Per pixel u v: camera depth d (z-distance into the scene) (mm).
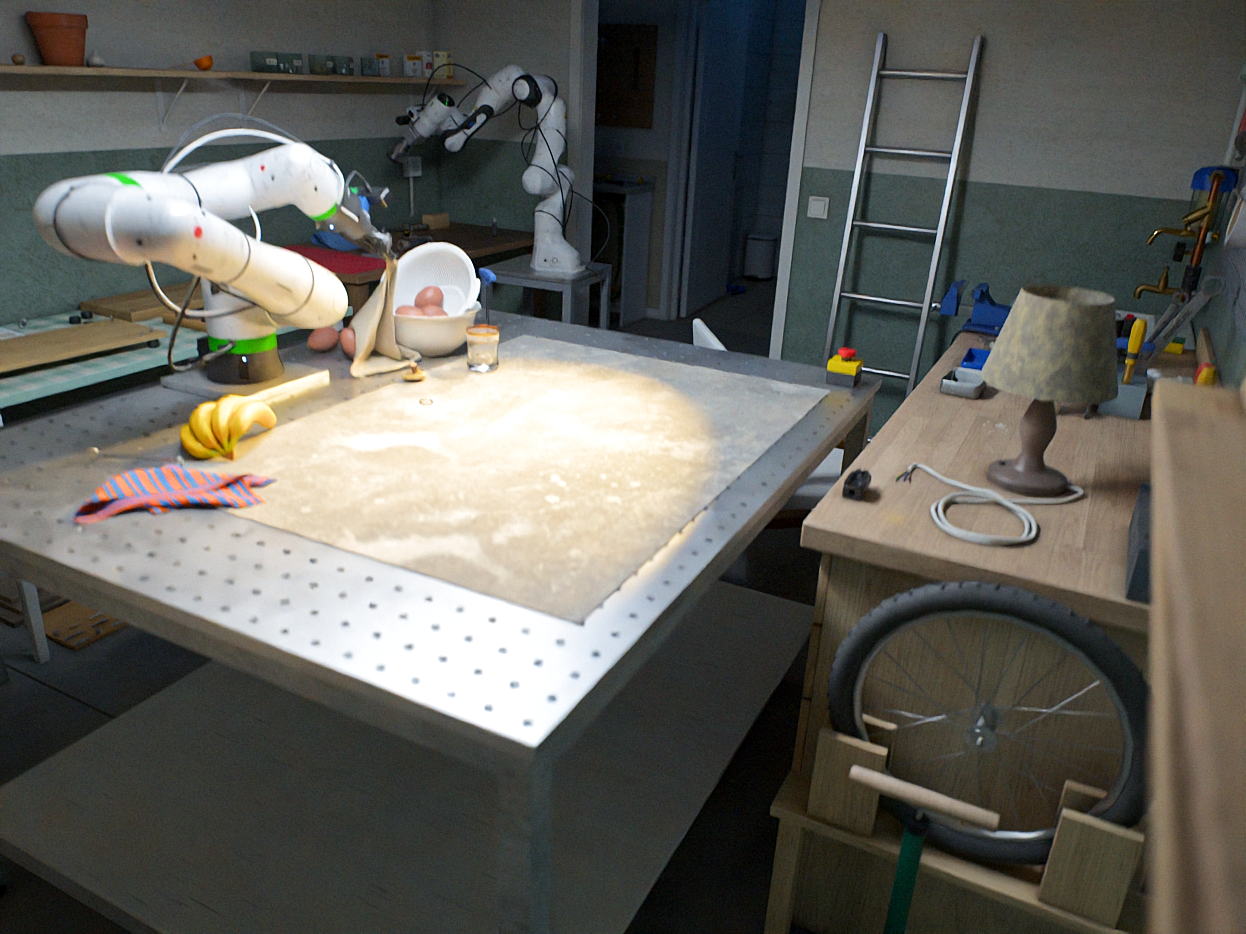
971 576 1455
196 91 3311
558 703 1051
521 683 1082
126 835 1708
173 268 3382
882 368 3870
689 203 6359
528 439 1797
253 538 1378
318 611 1205
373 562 1328
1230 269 2360
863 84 3559
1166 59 3106
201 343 2026
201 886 1611
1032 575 1422
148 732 1972
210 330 1945
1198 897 338
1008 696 1522
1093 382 1585
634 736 2036
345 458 1668
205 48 3306
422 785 1866
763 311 6974
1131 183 3263
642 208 6229
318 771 1888
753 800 2208
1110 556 1493
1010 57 3310
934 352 3754
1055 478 1724
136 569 1279
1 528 1369
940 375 2408
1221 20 3007
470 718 1019
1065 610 1330
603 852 1726
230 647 1192
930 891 1710
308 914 1569
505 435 1811
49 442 1678
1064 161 3335
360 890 1620
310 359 2220
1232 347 2180
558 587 1284
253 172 1874
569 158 4203
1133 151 3230
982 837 1508
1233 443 733
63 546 1329
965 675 1545
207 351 1982
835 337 3734
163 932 1530
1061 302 1572
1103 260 3378
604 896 1634
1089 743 1484
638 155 6278
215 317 1786
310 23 3688
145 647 2662
